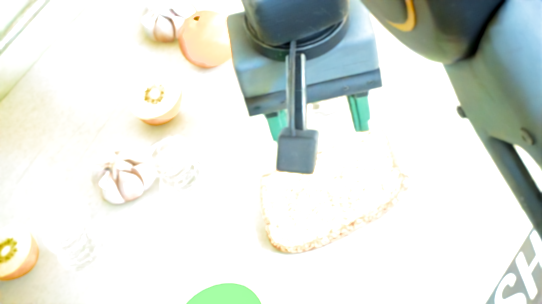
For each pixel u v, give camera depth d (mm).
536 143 289
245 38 699
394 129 870
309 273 809
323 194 840
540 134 286
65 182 999
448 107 861
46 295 910
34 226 976
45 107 1093
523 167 341
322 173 853
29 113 1098
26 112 1101
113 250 913
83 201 971
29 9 1106
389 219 811
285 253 831
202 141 957
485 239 762
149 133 995
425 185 818
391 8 295
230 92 986
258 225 863
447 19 271
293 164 637
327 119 910
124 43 1109
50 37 1167
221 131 956
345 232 811
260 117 946
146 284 870
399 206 815
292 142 634
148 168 937
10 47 1131
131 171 937
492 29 275
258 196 884
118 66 1086
